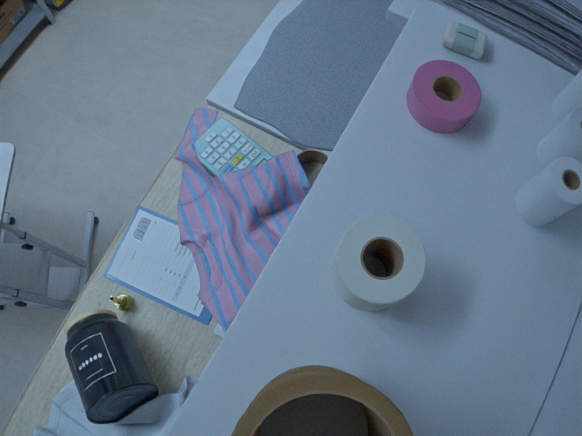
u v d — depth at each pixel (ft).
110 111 6.653
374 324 1.045
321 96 3.240
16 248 4.758
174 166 3.114
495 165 1.160
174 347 2.742
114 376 2.227
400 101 1.224
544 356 1.003
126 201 6.196
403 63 1.263
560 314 1.033
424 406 0.982
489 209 1.123
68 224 6.115
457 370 1.004
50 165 6.408
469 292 1.060
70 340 2.377
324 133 3.144
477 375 0.998
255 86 3.275
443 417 0.972
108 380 2.206
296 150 3.127
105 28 7.176
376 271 1.083
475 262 1.082
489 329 1.030
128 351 2.395
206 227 2.953
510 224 1.109
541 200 1.000
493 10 1.550
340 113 3.194
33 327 5.674
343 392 0.696
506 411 0.968
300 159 3.024
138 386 2.289
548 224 1.106
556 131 1.056
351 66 3.316
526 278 1.065
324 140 3.126
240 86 3.298
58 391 2.658
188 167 3.100
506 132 1.190
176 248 2.922
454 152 1.174
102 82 6.826
